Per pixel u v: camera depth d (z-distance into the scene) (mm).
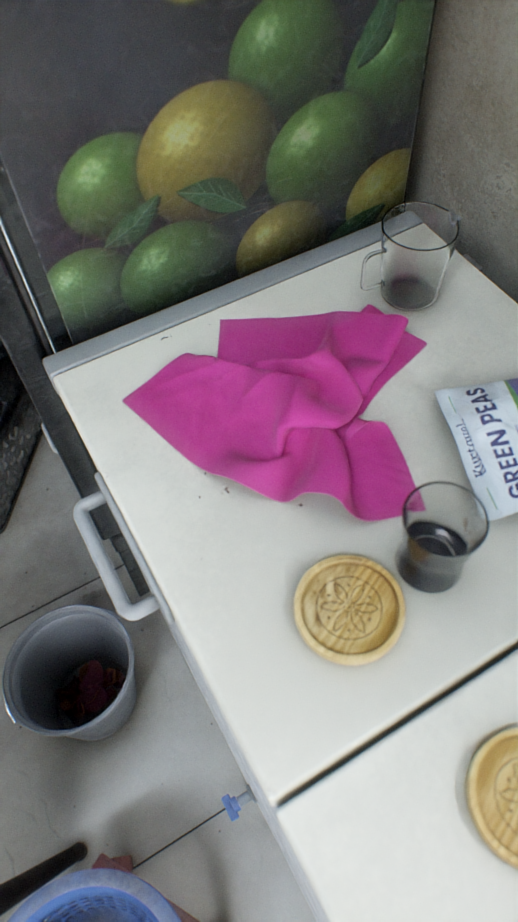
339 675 633
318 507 739
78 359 873
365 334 877
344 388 790
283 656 645
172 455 784
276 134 834
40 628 1347
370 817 565
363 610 662
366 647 640
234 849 1296
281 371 825
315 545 712
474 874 540
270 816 945
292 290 942
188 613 672
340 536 718
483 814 557
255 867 1279
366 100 868
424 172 1103
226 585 688
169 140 765
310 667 638
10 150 683
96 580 1627
